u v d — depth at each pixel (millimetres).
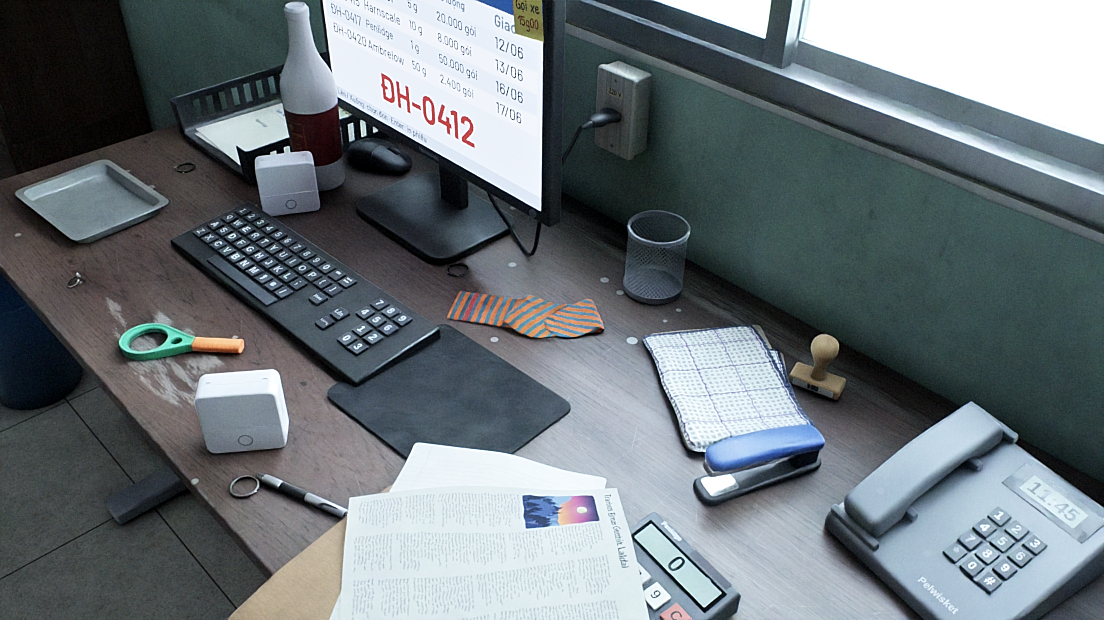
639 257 1330
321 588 899
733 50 1189
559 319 1248
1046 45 953
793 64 1168
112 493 1961
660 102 1289
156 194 1453
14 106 2498
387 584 900
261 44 2067
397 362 1169
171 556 1839
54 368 2124
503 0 1122
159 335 1214
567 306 1274
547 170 1197
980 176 1014
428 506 969
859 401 1140
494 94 1209
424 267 1344
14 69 2457
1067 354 1015
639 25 1274
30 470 2007
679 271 1319
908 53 1061
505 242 1398
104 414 2144
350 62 1430
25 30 2434
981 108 1019
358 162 1562
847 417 1117
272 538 962
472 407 1113
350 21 1383
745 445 995
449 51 1240
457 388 1139
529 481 1018
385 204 1454
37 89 2518
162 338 1209
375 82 1403
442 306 1273
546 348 1207
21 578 1792
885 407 1132
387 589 897
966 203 1027
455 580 909
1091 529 903
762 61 1164
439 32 1239
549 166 1191
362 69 1414
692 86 1237
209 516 1918
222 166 1562
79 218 1426
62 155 2642
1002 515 929
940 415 1123
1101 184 945
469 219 1424
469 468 1023
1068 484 942
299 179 1418
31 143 2570
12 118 2507
